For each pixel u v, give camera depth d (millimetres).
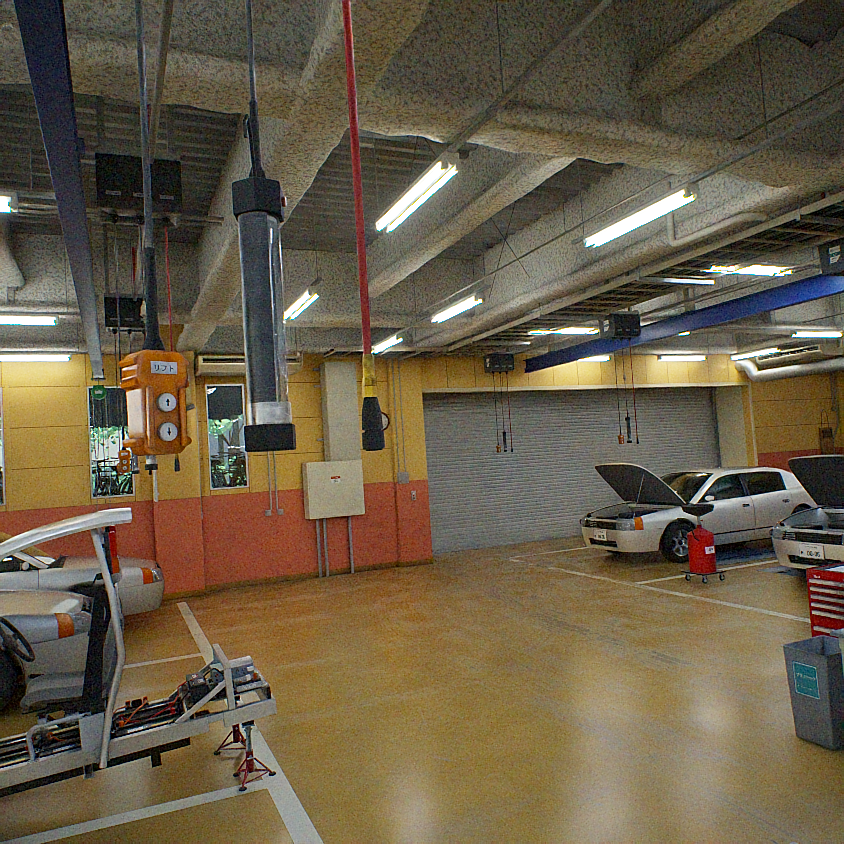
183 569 10792
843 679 4227
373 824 3666
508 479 14698
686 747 4348
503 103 3806
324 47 3279
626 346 10946
